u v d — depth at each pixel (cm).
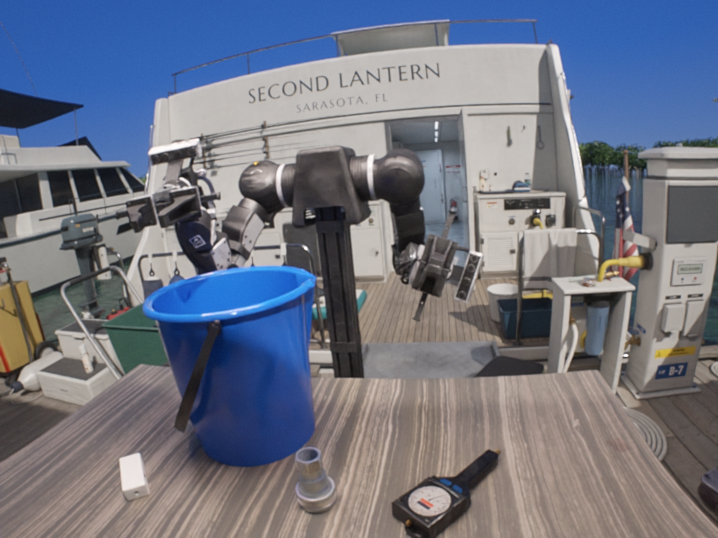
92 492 46.2
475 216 427.2
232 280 71.0
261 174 82.0
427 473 51.5
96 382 200.2
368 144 444.2
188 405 46.2
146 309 50.3
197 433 56.6
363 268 422.9
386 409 69.2
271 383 53.3
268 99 452.2
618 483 41.6
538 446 53.2
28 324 237.7
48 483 47.5
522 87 395.6
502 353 248.8
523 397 67.1
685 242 146.7
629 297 159.9
